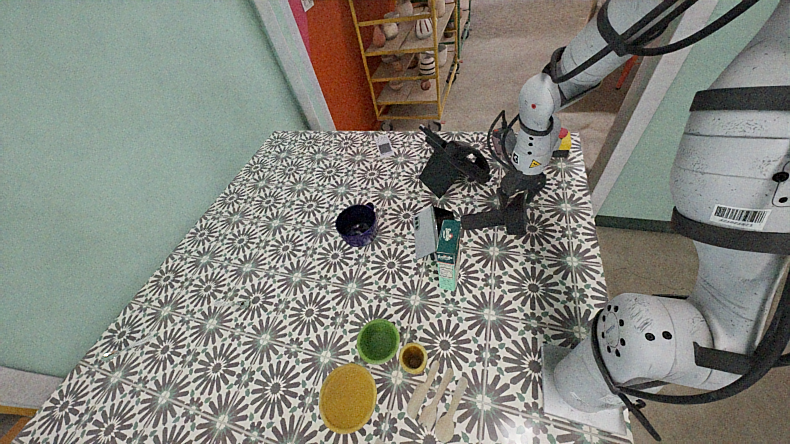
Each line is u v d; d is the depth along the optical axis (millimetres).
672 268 1474
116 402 701
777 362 231
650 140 1240
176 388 695
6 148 672
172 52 987
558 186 866
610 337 343
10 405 754
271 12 1258
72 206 790
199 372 710
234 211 1075
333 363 664
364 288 771
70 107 766
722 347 279
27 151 703
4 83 660
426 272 767
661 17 297
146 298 890
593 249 721
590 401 459
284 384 655
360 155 1149
